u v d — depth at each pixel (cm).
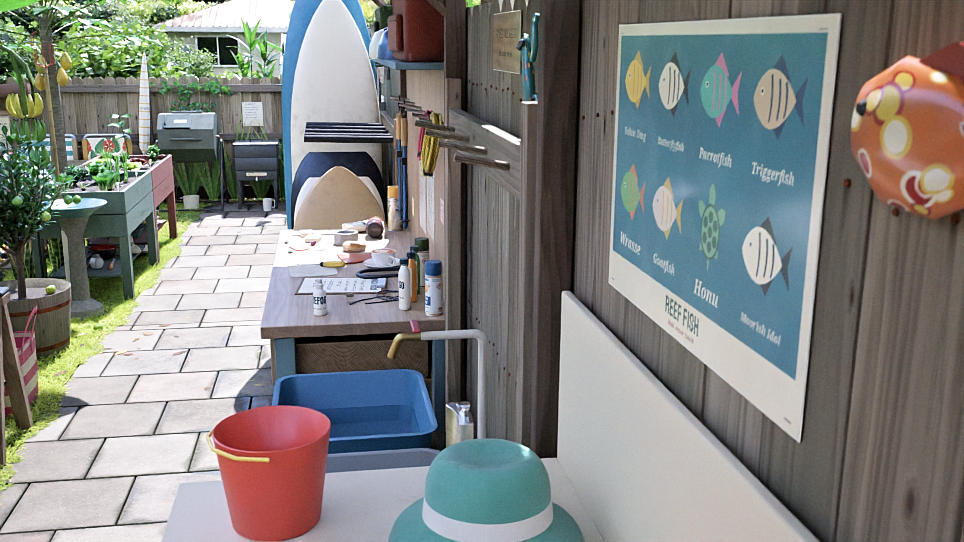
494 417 240.2
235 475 129.8
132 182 664.0
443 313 294.5
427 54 273.0
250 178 949.9
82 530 329.9
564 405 154.5
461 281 279.1
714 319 99.8
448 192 262.8
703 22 100.0
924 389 65.4
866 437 72.8
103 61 2572.5
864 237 72.3
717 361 99.4
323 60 504.9
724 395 99.1
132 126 975.0
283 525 132.3
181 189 989.8
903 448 68.1
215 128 941.0
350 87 509.1
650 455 113.3
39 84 744.2
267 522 131.6
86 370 489.4
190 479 368.9
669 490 107.3
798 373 82.2
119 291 637.5
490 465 128.4
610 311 137.8
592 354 136.9
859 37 72.0
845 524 76.2
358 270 348.9
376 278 335.2
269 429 143.5
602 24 137.3
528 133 157.9
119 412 434.5
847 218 74.5
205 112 983.7
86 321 570.8
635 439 118.7
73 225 568.4
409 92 403.4
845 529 76.2
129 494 357.0
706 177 100.6
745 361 92.7
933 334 64.3
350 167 503.4
